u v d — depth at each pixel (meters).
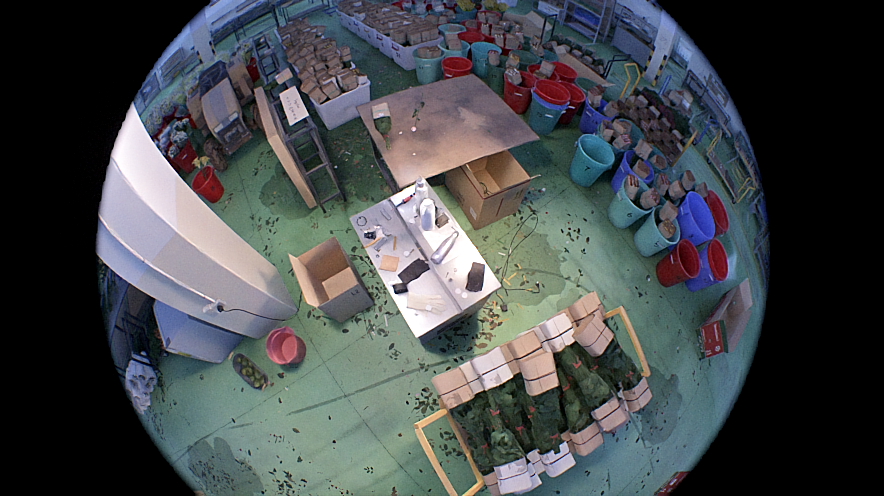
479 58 3.393
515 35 3.371
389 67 3.866
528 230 2.749
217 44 6.143
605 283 2.533
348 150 3.148
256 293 1.804
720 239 2.754
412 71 3.800
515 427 1.497
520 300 2.485
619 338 2.316
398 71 3.808
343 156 3.115
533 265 2.610
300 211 2.839
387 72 3.800
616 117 3.519
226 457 1.768
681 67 6.025
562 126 3.359
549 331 1.546
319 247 2.079
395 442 2.017
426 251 1.835
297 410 2.087
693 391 1.966
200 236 1.223
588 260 2.628
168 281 1.083
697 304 2.392
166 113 3.321
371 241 1.862
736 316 2.032
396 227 1.900
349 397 2.160
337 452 1.955
